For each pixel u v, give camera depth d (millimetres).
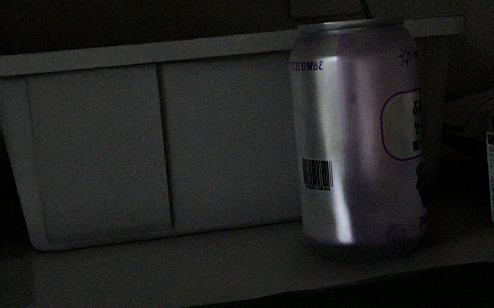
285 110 503
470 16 805
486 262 312
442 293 294
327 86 407
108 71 477
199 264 445
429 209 525
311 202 427
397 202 412
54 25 737
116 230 499
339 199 414
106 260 470
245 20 767
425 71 513
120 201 495
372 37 404
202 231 512
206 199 507
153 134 489
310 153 421
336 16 782
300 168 433
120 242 506
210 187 505
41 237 495
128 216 498
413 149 416
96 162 487
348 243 415
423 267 404
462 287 297
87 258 479
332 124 409
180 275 427
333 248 423
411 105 414
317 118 413
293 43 485
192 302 382
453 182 603
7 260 491
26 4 731
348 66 402
